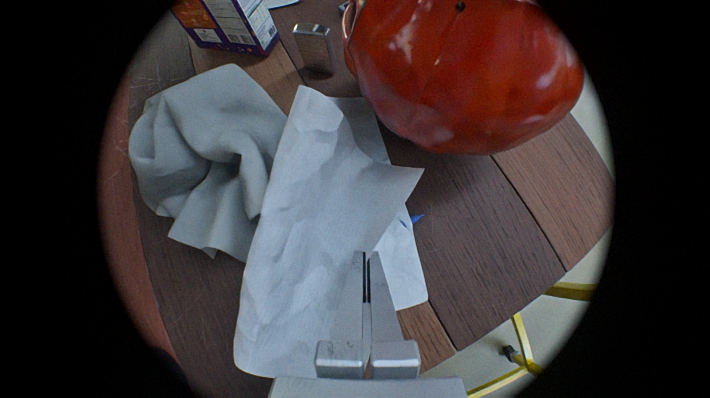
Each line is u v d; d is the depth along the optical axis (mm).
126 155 264
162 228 231
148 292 212
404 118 131
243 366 158
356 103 238
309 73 267
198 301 206
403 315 189
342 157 189
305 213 166
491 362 850
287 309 170
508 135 115
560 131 220
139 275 218
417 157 226
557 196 203
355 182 211
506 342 866
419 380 77
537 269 188
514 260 192
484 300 186
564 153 214
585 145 213
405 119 131
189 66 294
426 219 209
